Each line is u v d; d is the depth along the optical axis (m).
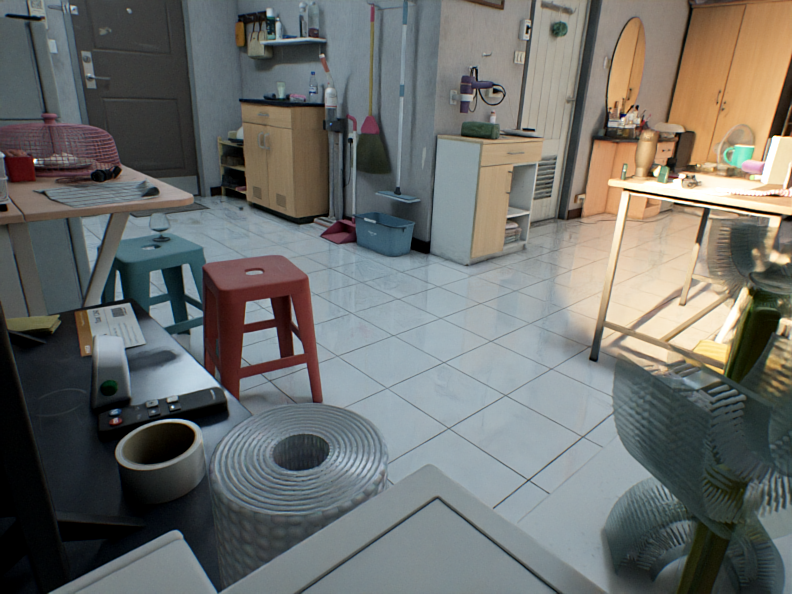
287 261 1.693
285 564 0.134
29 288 1.275
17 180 1.322
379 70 3.330
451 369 1.961
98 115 4.023
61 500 0.565
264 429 0.380
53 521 0.381
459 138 2.979
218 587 0.475
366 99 3.484
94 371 0.693
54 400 0.739
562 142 4.273
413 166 3.286
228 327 1.467
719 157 5.013
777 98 4.582
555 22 3.746
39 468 0.364
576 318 2.472
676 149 4.703
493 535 0.146
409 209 3.400
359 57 3.447
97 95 3.980
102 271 1.413
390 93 3.300
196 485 0.592
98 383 0.701
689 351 1.788
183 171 4.588
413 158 3.271
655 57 4.768
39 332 0.918
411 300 2.598
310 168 3.851
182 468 0.567
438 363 2.000
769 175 1.864
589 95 4.179
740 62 4.727
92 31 3.843
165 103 4.325
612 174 4.749
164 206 1.203
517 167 3.435
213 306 1.709
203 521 0.546
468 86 2.989
